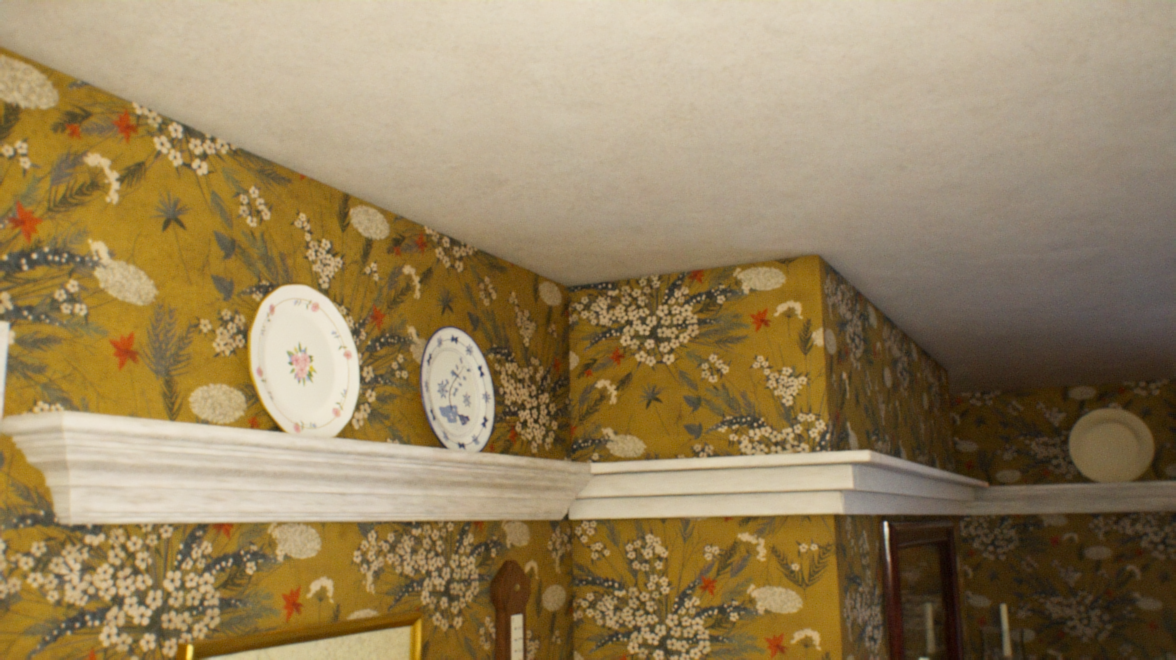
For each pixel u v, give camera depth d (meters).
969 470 3.883
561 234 1.687
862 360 2.109
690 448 1.893
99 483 1.016
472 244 1.737
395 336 1.530
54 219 1.038
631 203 1.531
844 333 1.978
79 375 1.047
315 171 1.369
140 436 1.010
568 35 1.002
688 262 1.884
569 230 1.665
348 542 1.392
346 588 1.380
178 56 1.031
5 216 0.990
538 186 1.446
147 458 1.042
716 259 1.866
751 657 1.787
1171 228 1.719
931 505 2.641
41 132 1.034
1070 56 1.068
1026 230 1.715
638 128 1.241
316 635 1.276
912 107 1.193
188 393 1.170
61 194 1.047
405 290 1.563
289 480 1.247
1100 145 1.327
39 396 1.005
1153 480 3.613
